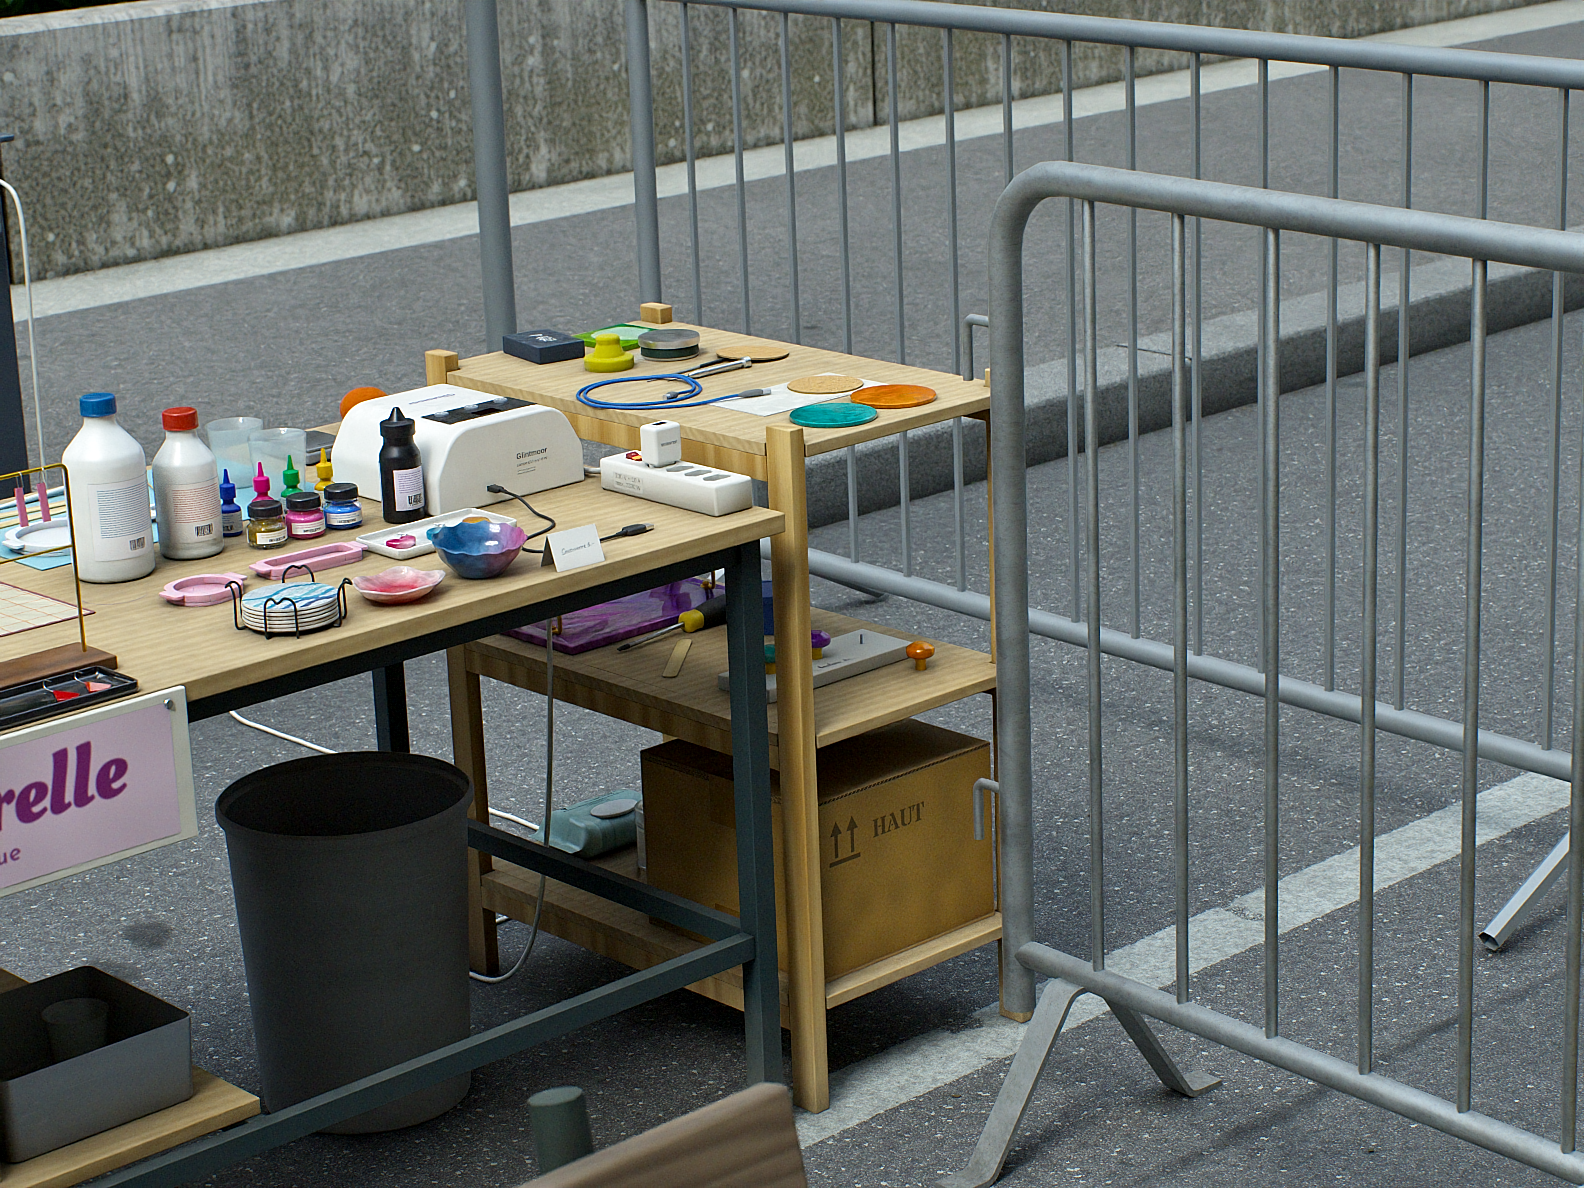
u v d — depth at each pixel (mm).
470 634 3461
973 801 3893
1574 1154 3307
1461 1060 3391
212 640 3324
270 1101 4002
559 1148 1984
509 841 4148
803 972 3916
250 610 3327
